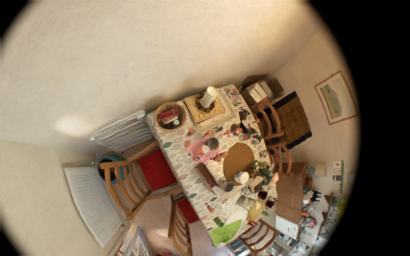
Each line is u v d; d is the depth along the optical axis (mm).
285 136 674
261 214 608
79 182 759
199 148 683
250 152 761
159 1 150
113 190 523
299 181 666
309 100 519
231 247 1002
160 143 869
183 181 728
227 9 182
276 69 856
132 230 1236
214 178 684
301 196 552
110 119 782
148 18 210
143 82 571
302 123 489
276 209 1119
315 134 511
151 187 1007
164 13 203
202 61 548
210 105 815
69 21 86
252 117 834
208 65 602
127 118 906
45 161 463
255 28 261
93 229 546
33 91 163
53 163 555
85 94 415
